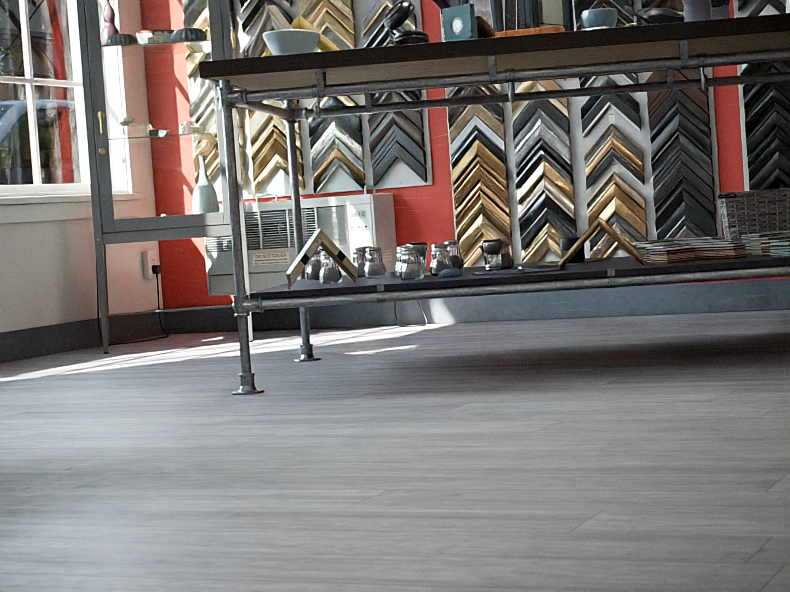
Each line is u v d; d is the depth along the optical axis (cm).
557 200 634.7
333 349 569.6
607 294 633.0
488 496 259.6
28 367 584.0
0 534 256.1
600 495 253.6
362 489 274.5
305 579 209.0
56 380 523.3
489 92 644.0
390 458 307.1
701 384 390.4
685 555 207.5
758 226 491.8
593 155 628.8
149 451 340.1
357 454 315.2
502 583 199.2
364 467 298.3
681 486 256.5
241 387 441.8
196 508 267.3
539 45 422.3
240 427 369.6
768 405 344.5
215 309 703.2
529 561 210.4
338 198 654.7
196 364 547.0
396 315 669.3
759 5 598.6
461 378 442.6
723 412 338.5
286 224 668.1
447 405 383.8
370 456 311.4
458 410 372.9
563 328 591.8
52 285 644.6
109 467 320.9
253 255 671.9
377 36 661.4
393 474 288.0
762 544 210.8
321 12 670.4
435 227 660.4
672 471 271.0
